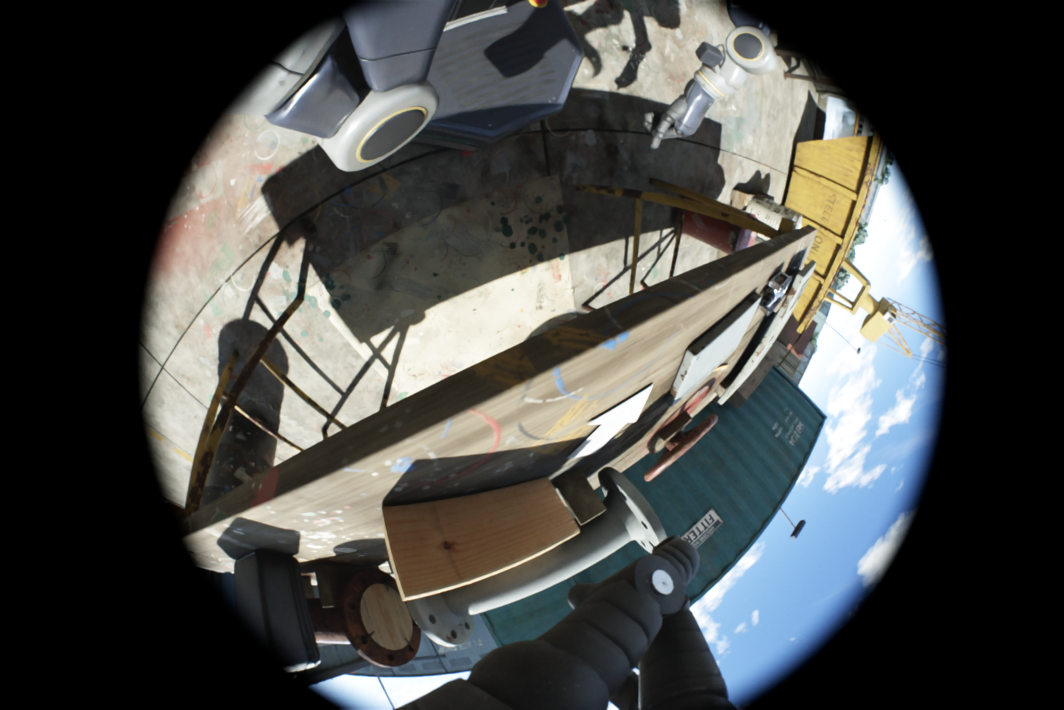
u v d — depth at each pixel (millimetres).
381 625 194
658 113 255
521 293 999
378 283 676
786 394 2787
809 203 1229
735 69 94
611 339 165
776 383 2990
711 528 1940
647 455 2744
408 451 138
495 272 878
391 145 114
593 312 186
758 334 558
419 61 51
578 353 159
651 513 272
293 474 112
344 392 846
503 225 767
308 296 552
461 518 194
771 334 431
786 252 284
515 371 156
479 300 925
